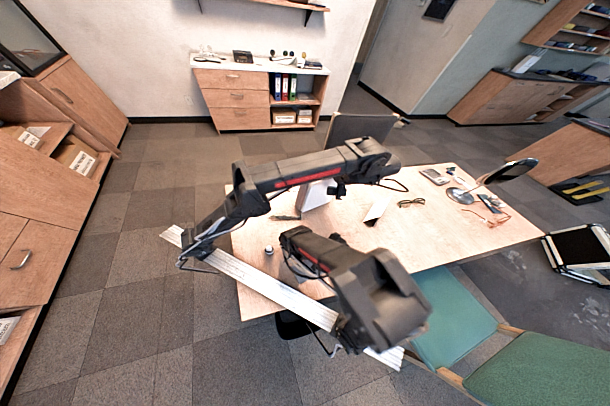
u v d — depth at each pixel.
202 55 1.569
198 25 1.464
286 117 2.194
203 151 1.920
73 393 0.788
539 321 1.212
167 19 1.395
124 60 1.560
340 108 3.042
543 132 3.438
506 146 2.861
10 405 0.748
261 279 0.513
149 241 1.246
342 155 0.286
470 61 2.329
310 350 0.975
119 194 1.459
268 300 0.498
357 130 1.061
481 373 0.563
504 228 0.777
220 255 0.542
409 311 0.182
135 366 0.861
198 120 2.232
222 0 1.369
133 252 1.188
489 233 0.748
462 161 2.412
